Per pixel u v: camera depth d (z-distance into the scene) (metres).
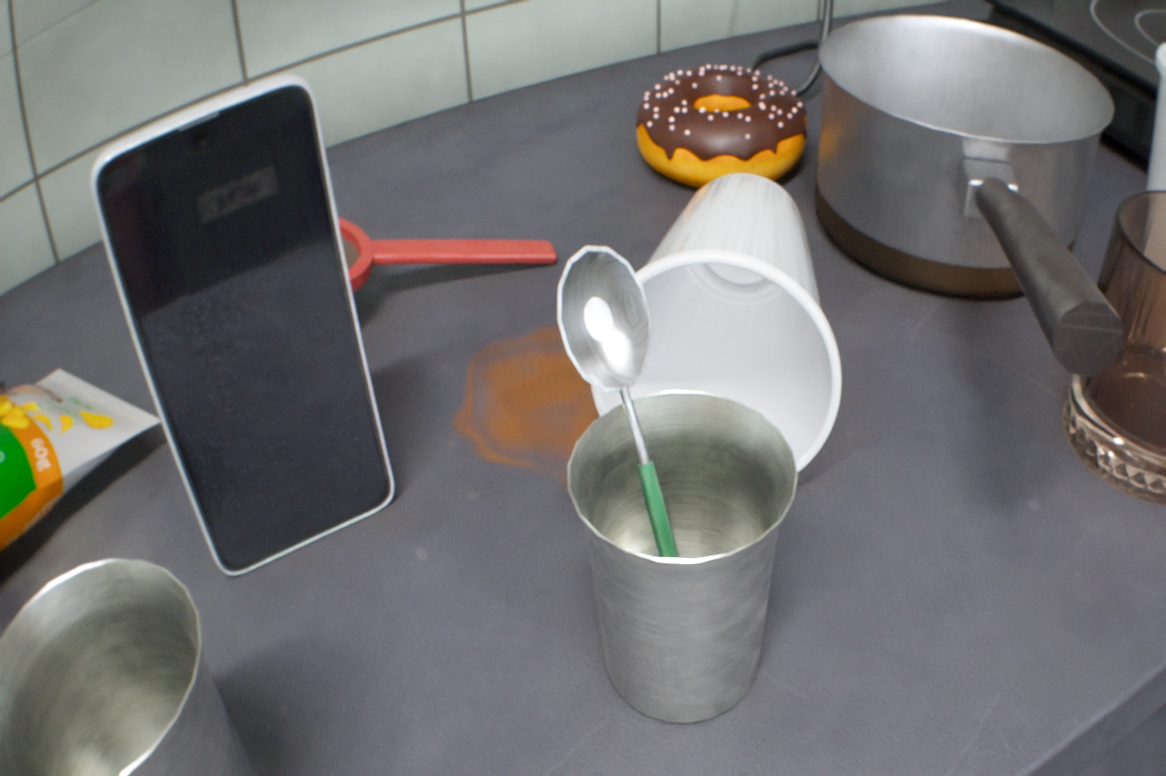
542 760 0.324
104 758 0.270
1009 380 0.460
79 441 0.373
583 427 0.427
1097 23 0.634
